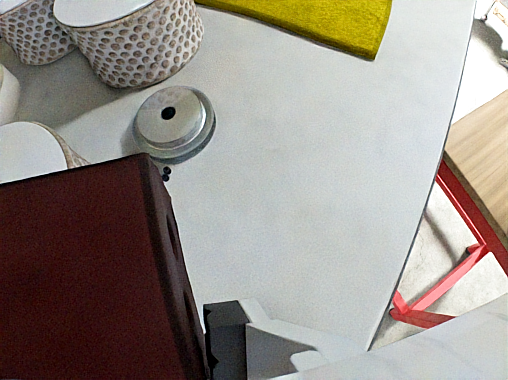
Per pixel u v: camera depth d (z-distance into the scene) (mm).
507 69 1458
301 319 154
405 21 251
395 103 212
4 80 179
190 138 179
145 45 174
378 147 197
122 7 148
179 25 185
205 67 215
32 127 115
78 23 143
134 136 179
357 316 156
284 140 195
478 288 996
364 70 223
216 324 60
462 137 369
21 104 196
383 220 178
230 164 186
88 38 152
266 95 208
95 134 189
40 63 208
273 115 202
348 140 198
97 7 149
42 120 191
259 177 184
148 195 53
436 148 200
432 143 201
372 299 160
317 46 230
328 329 152
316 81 215
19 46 187
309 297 159
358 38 230
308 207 179
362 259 168
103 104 199
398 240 174
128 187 52
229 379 59
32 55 199
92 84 206
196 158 186
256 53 223
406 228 177
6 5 154
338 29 233
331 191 183
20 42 183
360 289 162
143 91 205
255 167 186
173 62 202
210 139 190
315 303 158
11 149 110
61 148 114
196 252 164
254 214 175
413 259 1031
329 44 230
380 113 208
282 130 198
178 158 183
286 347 53
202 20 236
